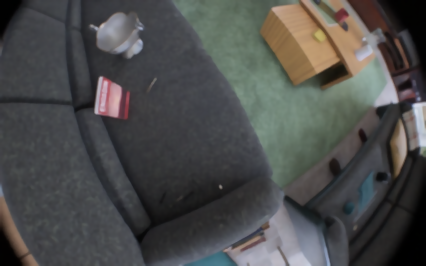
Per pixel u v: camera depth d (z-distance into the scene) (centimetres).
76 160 37.4
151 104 62.5
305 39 69.9
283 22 70.1
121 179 53.1
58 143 32.7
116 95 51.8
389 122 64.1
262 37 103.0
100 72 63.1
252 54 102.8
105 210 38.5
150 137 62.2
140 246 42.8
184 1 104.2
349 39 66.2
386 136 62.4
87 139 49.9
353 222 60.0
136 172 61.9
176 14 64.5
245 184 56.6
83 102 52.9
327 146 100.9
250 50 102.9
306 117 101.3
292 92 102.0
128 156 62.1
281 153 100.8
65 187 29.5
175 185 61.8
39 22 27.0
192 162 61.9
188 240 40.9
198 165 61.9
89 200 35.1
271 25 81.1
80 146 41.6
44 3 27.5
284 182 100.3
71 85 50.2
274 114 101.2
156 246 41.8
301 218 72.4
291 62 85.8
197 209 55.9
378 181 59.9
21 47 19.8
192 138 62.0
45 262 12.0
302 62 76.1
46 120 30.6
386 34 80.0
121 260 31.9
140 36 63.5
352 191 61.4
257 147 63.2
